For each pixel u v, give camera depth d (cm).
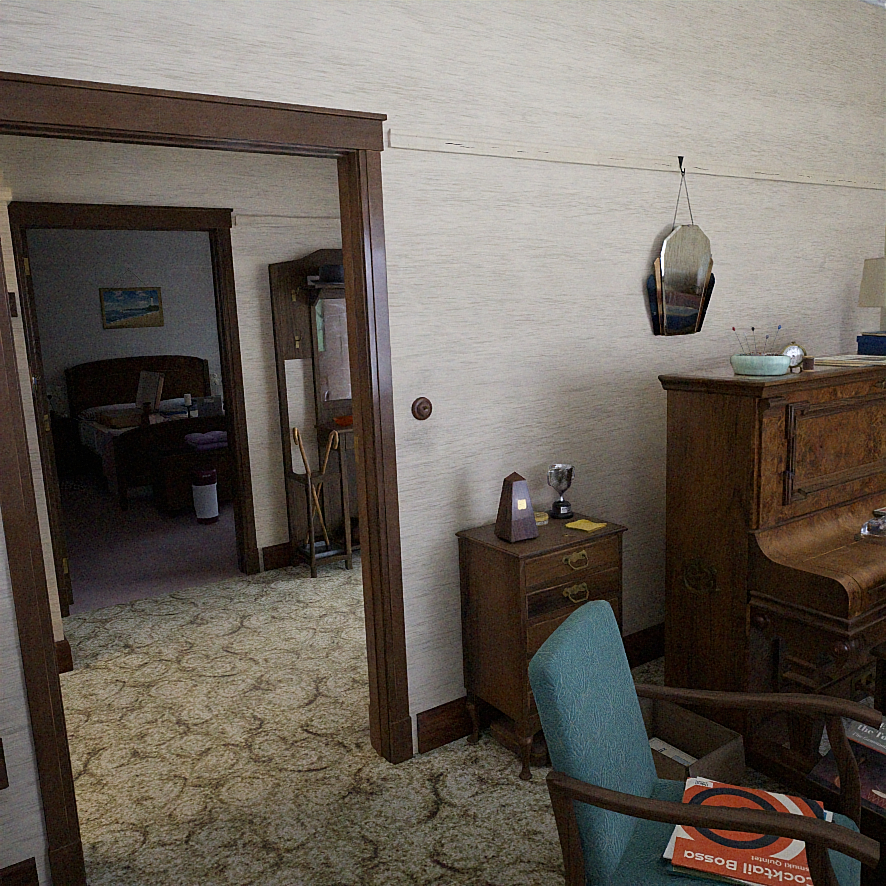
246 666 364.0
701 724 266.8
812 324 394.3
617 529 278.1
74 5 198.5
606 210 307.5
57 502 438.7
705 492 261.2
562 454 310.4
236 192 458.7
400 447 268.3
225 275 459.5
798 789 248.1
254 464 485.3
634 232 317.5
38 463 350.1
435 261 266.9
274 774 278.4
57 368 808.1
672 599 279.2
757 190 357.4
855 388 271.4
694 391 258.6
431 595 283.3
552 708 176.6
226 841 244.1
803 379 244.7
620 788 189.5
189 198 444.4
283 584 470.9
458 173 267.7
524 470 300.5
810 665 240.1
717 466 255.9
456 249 271.0
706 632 268.6
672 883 173.5
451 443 279.9
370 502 268.4
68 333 809.8
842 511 274.4
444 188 265.4
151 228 438.3
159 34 210.3
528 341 293.8
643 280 323.7
